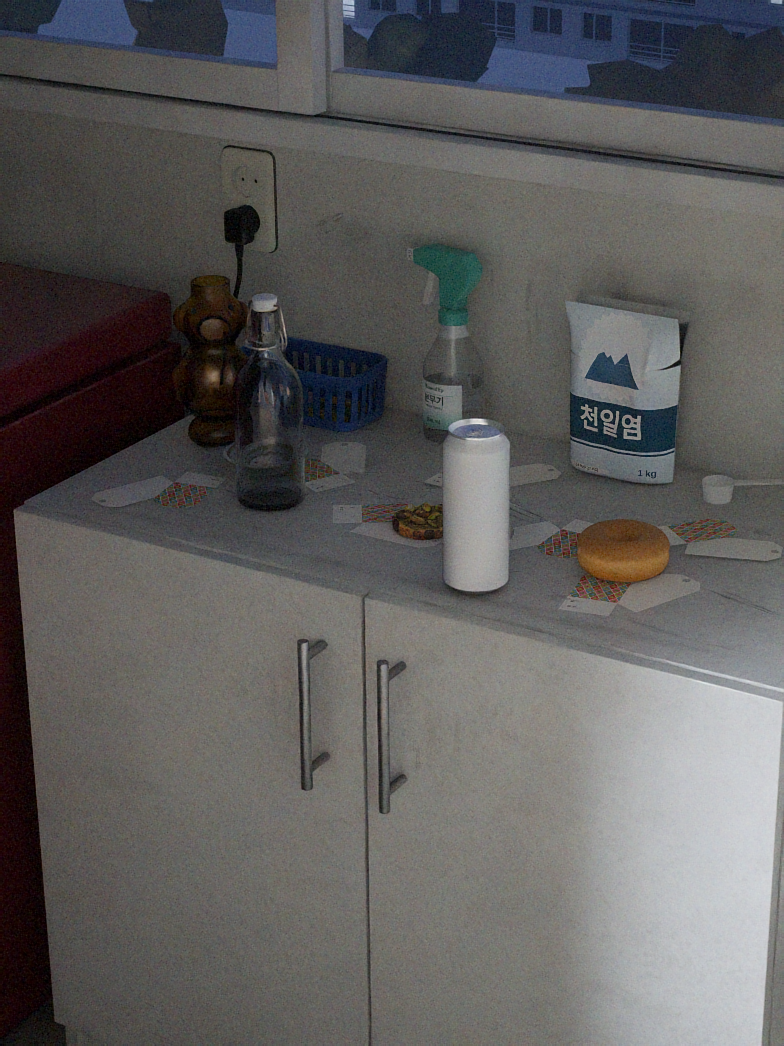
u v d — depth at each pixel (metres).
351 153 2.696
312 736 2.401
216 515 2.491
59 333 2.684
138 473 2.604
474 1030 2.423
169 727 2.506
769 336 2.499
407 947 2.433
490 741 2.280
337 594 2.318
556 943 2.324
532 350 2.663
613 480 2.570
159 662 2.480
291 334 2.838
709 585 2.313
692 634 2.212
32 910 2.830
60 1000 2.758
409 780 2.352
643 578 2.311
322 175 2.733
